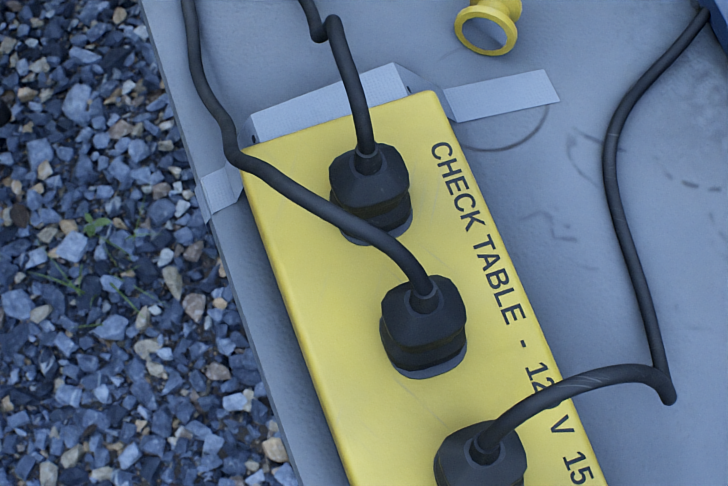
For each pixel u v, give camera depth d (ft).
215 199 1.768
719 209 1.727
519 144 1.784
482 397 1.505
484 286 1.567
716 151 1.767
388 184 1.514
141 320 4.321
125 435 4.151
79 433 4.172
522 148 1.781
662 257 1.700
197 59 1.838
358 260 1.589
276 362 1.661
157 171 4.569
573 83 1.825
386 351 1.533
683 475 1.568
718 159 1.761
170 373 4.261
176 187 4.553
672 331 1.653
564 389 1.221
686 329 1.654
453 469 1.366
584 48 1.850
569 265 1.701
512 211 1.740
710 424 1.595
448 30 1.873
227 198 1.766
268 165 1.394
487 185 1.759
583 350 1.648
